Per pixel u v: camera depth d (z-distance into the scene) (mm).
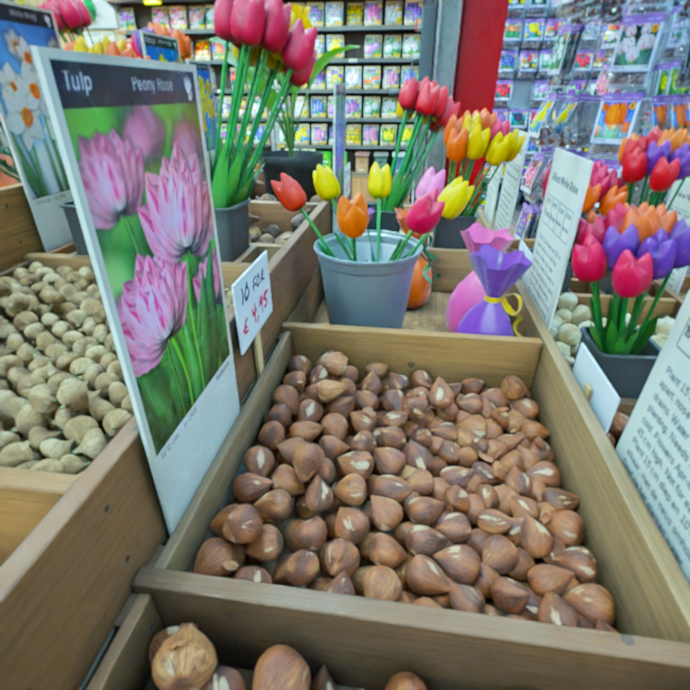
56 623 254
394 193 1010
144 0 4040
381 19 3961
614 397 464
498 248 750
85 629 280
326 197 777
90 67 230
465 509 468
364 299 699
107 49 575
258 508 437
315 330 676
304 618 312
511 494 486
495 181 1177
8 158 1001
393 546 401
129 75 261
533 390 667
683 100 1988
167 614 338
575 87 3897
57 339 544
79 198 231
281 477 456
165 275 322
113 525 301
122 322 277
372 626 305
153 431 325
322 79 4309
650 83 2670
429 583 379
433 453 565
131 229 277
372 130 4462
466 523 441
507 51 3846
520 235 2513
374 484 502
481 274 667
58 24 1137
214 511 432
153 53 962
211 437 435
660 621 326
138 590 326
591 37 3698
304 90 4307
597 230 591
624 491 394
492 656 302
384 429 547
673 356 374
